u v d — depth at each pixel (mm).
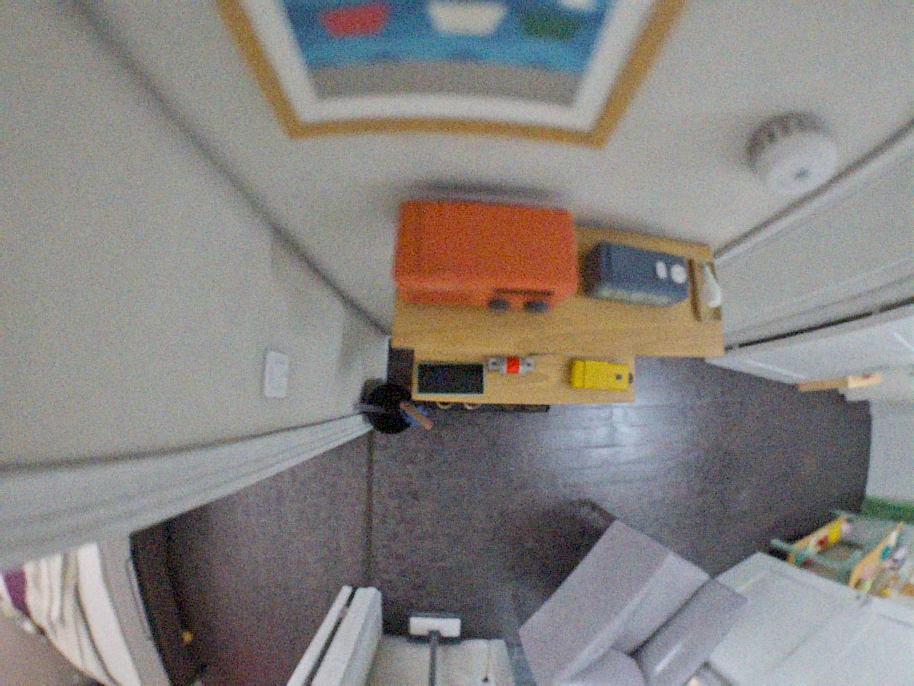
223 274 404
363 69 221
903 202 430
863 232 658
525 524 1518
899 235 478
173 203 287
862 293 651
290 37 179
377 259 687
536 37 185
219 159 338
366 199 458
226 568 1410
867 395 1315
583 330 467
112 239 209
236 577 1402
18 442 103
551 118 269
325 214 499
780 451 1564
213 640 1273
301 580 1425
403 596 1427
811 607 687
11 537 67
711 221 423
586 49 188
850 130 159
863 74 93
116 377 222
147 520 244
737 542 1450
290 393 634
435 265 369
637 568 902
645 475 1562
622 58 189
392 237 583
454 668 1133
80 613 675
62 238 151
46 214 129
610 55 189
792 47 122
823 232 879
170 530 1433
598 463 1579
